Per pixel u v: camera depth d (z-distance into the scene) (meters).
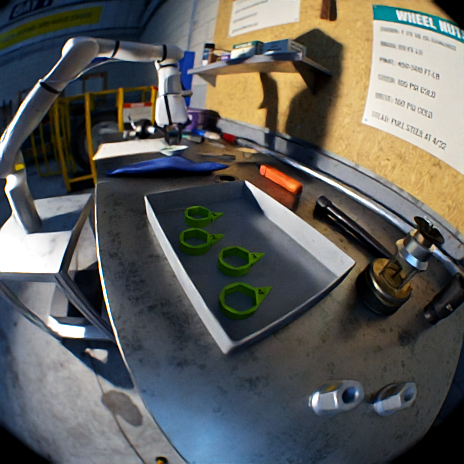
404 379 0.093
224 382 0.132
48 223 0.550
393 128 0.357
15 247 0.417
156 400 0.107
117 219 0.321
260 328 0.184
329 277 0.250
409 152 0.340
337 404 0.081
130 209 0.350
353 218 0.408
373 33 0.237
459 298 0.108
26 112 0.274
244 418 0.098
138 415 0.472
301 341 0.172
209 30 0.904
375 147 0.431
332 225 0.372
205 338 0.173
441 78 0.148
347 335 0.172
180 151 0.606
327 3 0.250
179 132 0.599
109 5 1.785
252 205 0.397
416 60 0.183
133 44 0.355
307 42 0.450
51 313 0.632
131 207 0.356
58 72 0.256
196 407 0.107
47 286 0.969
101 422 0.366
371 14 0.187
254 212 0.377
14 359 0.423
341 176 0.560
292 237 0.321
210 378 0.135
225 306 0.189
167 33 1.508
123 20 2.318
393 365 0.118
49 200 0.674
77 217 0.604
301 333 0.180
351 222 0.346
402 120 0.322
